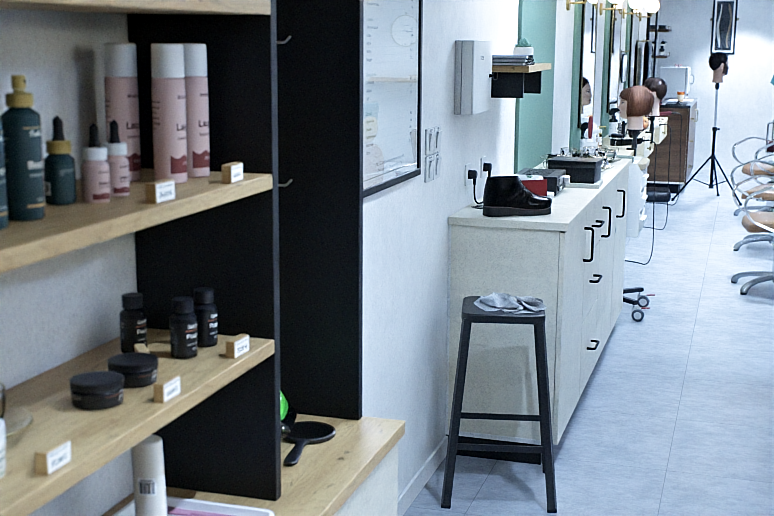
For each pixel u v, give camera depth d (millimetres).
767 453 4336
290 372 2442
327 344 2405
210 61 1885
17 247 1232
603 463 4218
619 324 6259
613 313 5814
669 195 10885
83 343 1853
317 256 2376
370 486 2248
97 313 1888
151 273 1988
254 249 1921
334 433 2308
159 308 1995
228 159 1907
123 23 1910
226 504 1931
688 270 7725
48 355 1760
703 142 13075
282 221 2386
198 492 2032
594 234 4836
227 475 2013
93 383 1569
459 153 4229
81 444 1439
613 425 4631
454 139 4143
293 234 2384
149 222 1503
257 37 1854
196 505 1941
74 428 1497
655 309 6611
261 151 1886
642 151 8245
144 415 1549
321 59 2299
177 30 1893
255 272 1928
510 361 4152
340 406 2421
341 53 2284
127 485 2019
